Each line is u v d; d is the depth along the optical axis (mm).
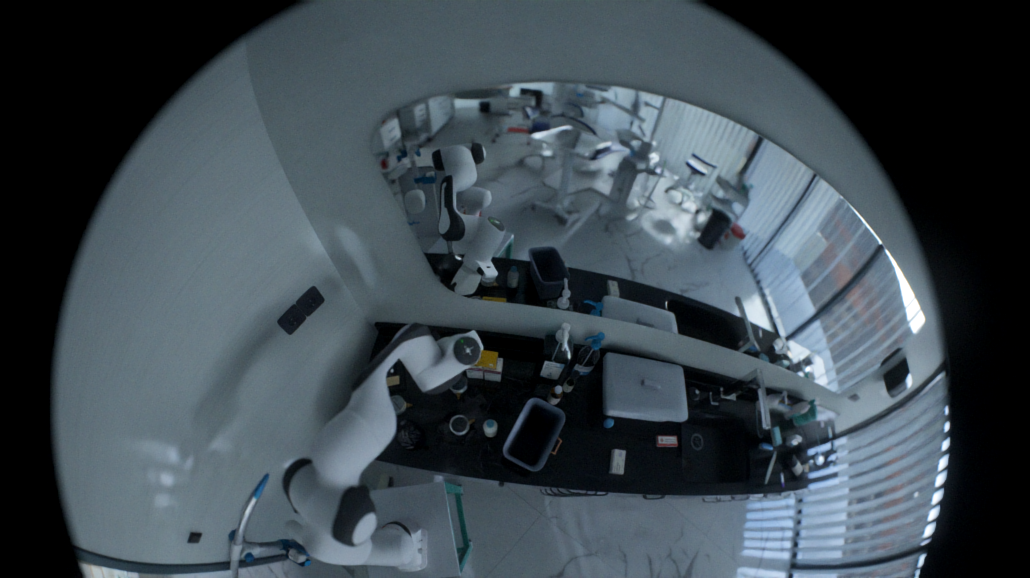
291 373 868
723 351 875
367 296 902
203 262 351
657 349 975
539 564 1648
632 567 1631
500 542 1690
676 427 1031
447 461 978
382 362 566
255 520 1065
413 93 270
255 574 1471
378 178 463
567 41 148
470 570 1628
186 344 418
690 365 1027
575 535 1708
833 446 989
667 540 1684
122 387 216
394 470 1813
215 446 670
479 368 990
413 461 974
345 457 439
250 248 459
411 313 988
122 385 215
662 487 957
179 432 490
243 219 384
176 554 527
